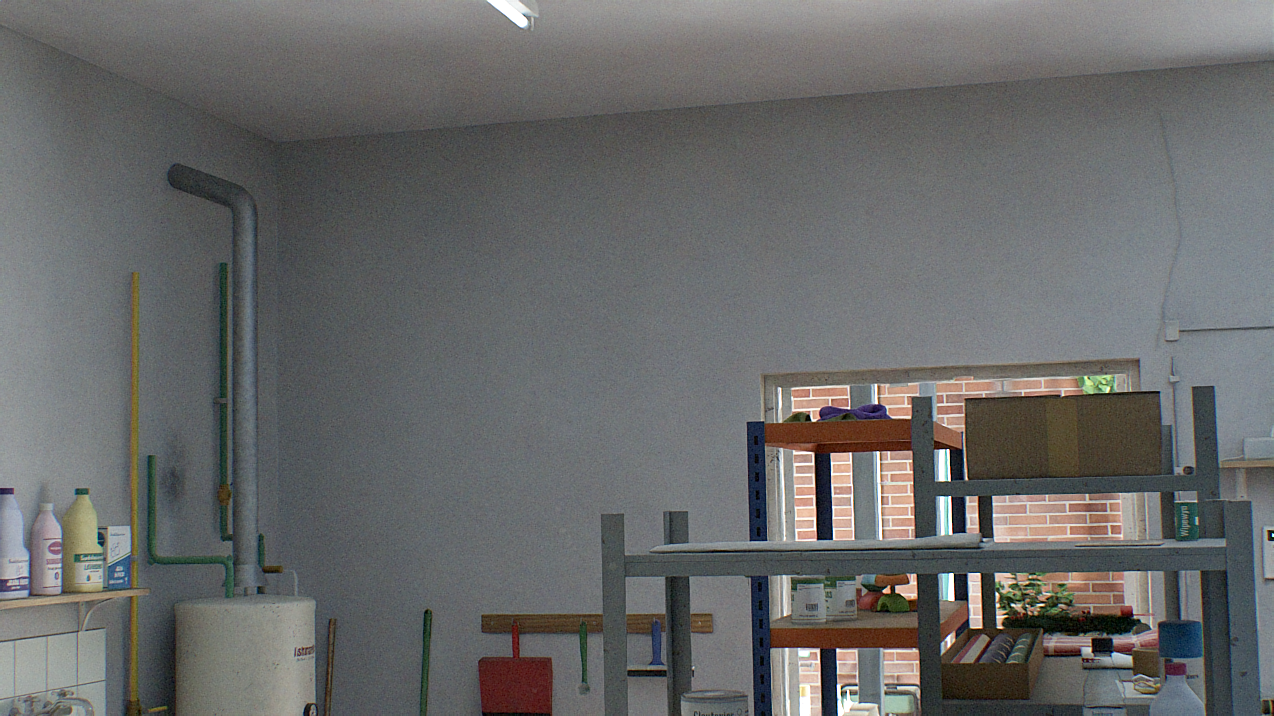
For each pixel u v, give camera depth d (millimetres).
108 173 4984
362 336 5891
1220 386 5126
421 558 5768
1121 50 5024
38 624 4556
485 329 5772
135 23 4534
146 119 5200
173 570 5242
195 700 4960
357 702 5789
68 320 4755
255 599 5043
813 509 11049
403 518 5797
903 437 3424
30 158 4612
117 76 5051
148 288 5173
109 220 4979
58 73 4756
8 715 4397
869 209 5455
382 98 5435
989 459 2795
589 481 5632
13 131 4542
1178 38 4901
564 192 5735
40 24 4519
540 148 5771
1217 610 2585
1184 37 4891
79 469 4776
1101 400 2755
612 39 4803
